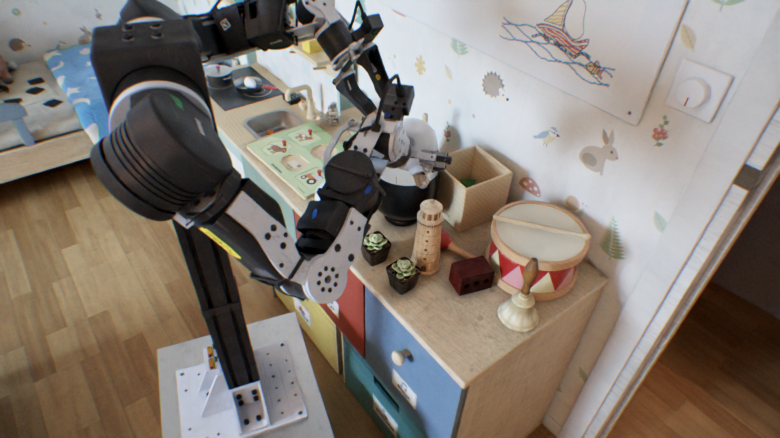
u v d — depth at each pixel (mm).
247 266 593
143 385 1598
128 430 1488
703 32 792
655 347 1154
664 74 865
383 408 1377
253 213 544
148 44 551
